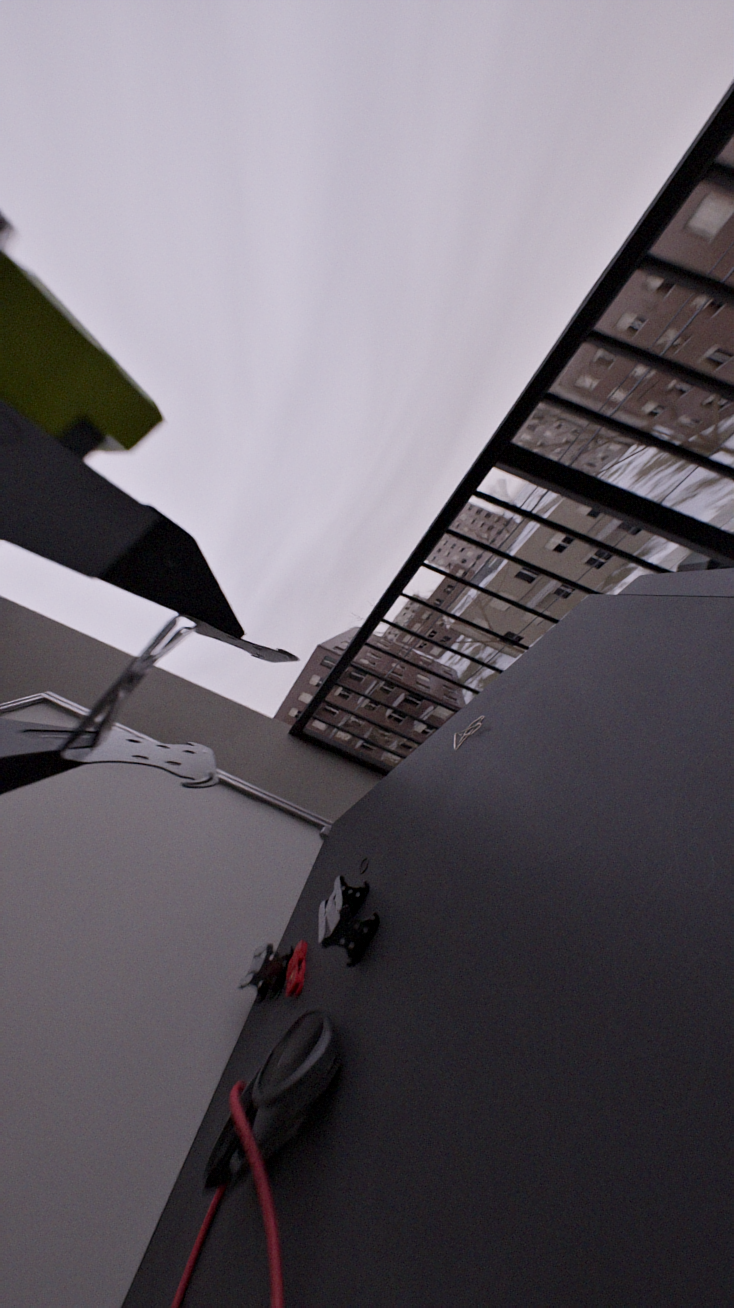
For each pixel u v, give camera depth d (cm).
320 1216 15.2
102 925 40.6
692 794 13.7
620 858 14.4
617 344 47.5
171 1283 20.3
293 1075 19.2
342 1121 17.6
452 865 24.4
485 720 37.0
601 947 12.8
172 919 43.9
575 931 14.0
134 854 49.4
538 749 24.9
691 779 14.1
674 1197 8.0
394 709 91.7
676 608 22.3
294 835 63.7
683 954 10.7
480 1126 12.3
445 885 23.5
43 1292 22.3
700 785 13.7
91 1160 27.0
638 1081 9.7
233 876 52.1
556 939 14.5
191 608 9.0
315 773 93.6
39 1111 28.1
